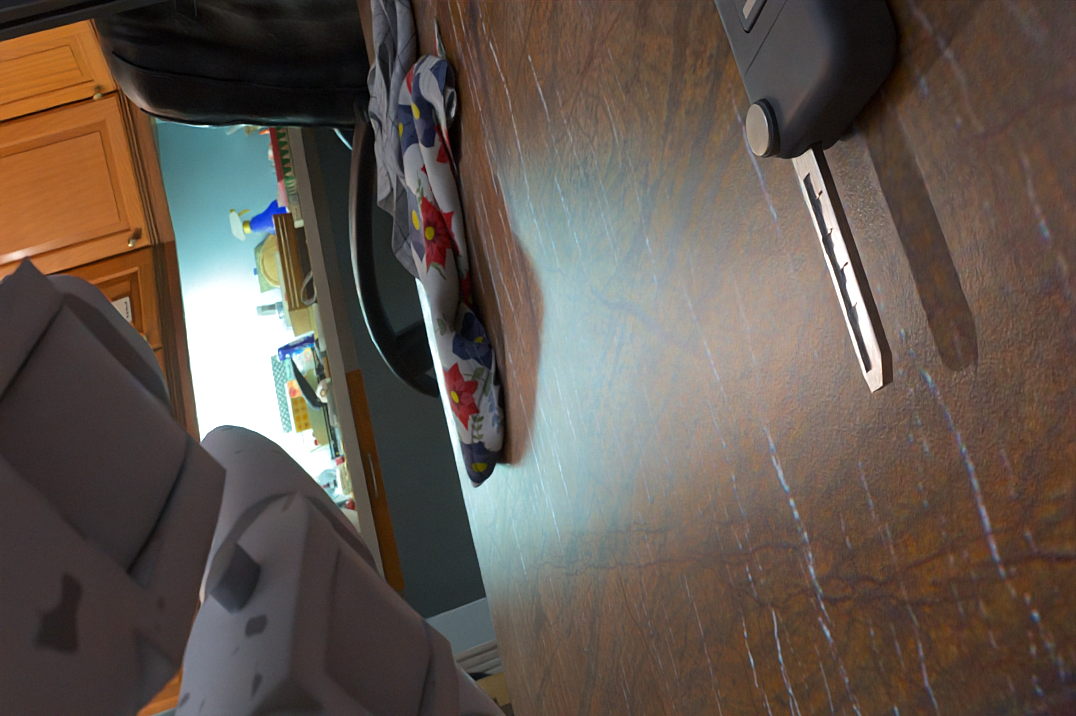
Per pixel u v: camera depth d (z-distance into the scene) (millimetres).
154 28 959
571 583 435
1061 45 105
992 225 123
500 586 674
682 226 232
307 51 1047
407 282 3089
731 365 218
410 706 51
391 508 2822
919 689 161
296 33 1052
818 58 135
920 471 150
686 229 230
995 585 135
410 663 52
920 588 156
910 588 159
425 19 548
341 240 3100
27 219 2476
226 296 2963
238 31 1018
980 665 142
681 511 270
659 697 326
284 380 2774
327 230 3079
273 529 52
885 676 172
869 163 149
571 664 471
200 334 2904
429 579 2768
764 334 199
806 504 193
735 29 158
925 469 149
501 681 1628
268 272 2908
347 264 3074
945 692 153
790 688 216
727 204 205
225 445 73
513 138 387
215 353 2891
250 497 59
